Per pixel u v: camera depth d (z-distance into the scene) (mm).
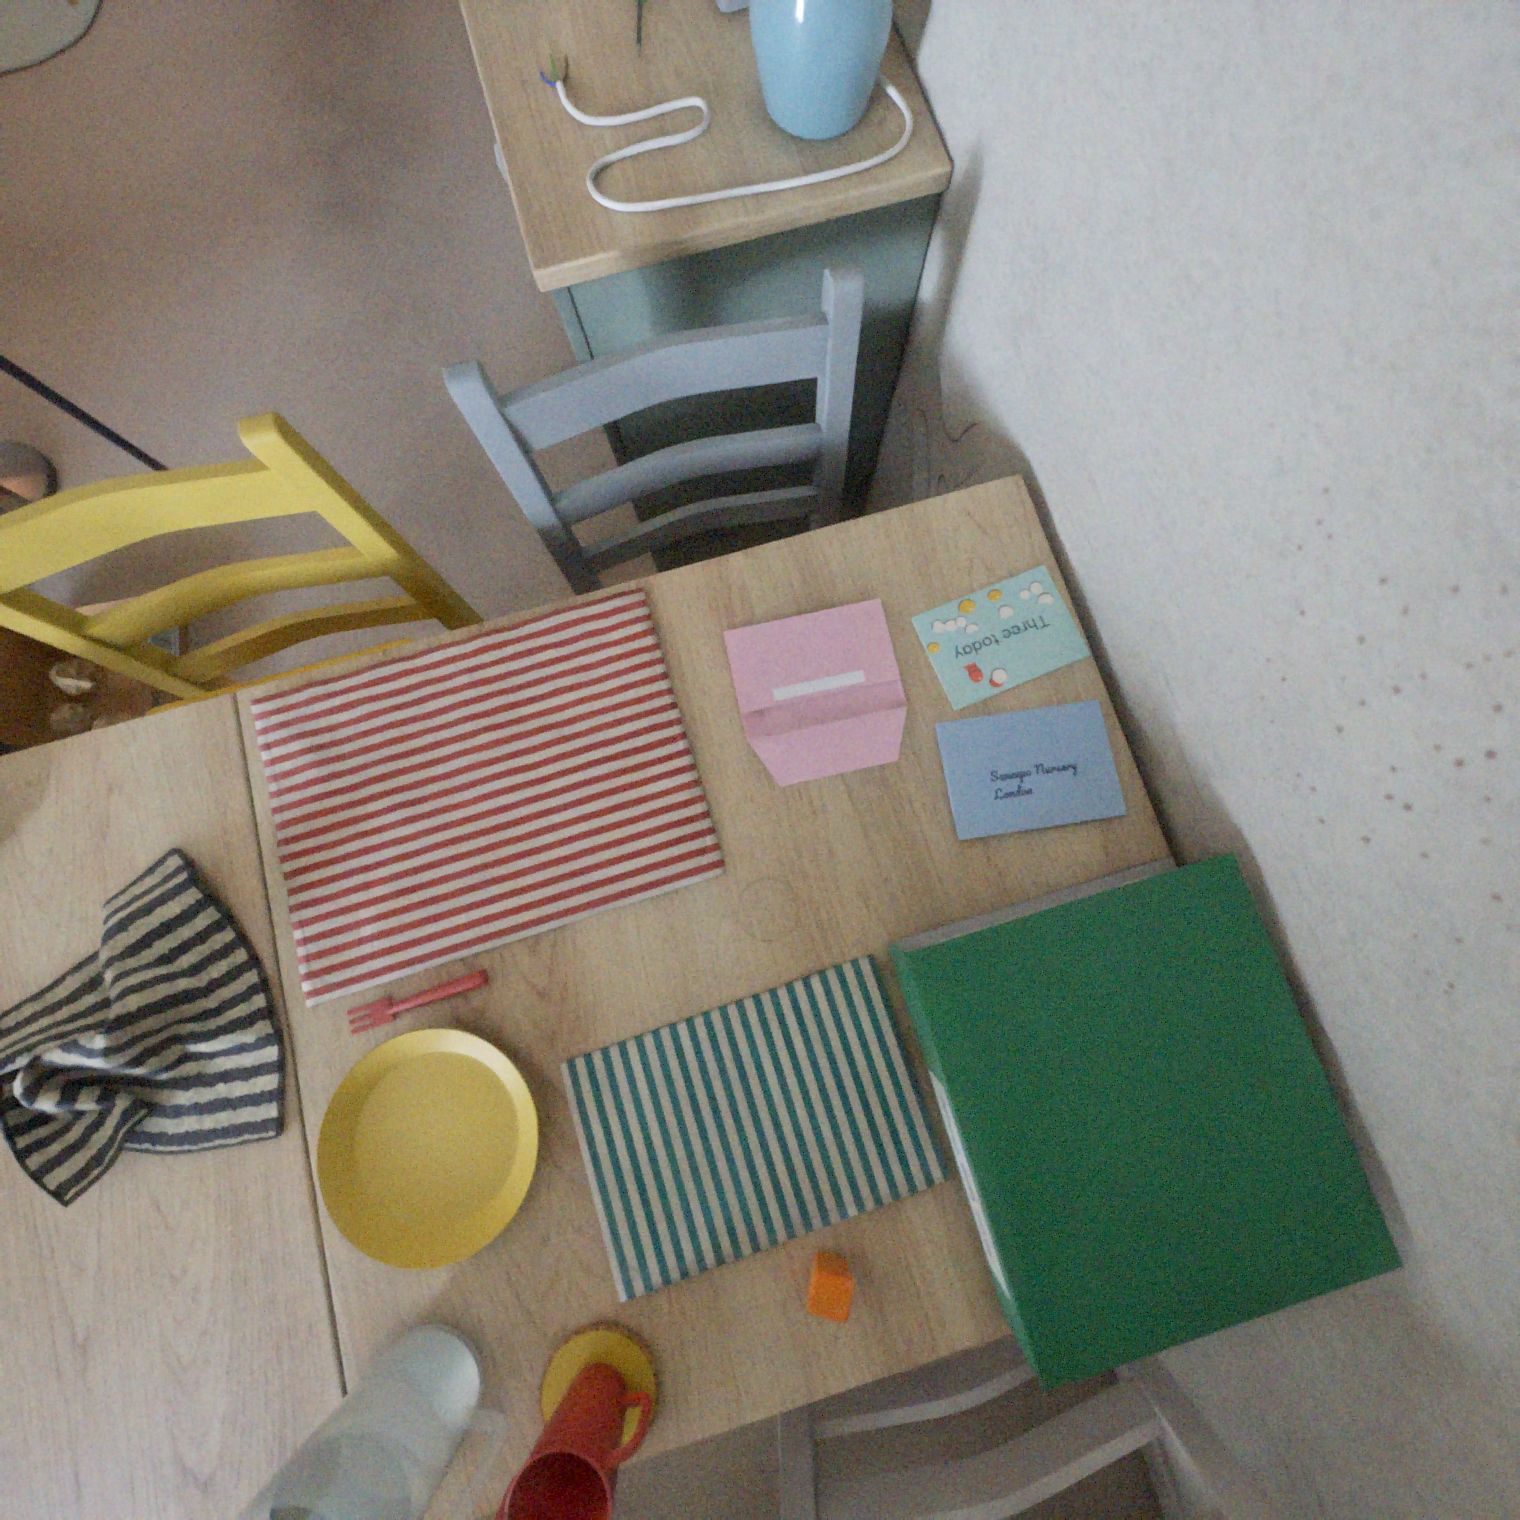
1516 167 244
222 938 533
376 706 566
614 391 552
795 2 504
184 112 1593
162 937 523
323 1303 491
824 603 586
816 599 587
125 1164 508
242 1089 514
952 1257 496
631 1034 524
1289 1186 436
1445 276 273
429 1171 503
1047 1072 448
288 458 505
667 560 1132
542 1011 527
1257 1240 430
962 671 573
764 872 546
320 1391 482
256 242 1528
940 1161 504
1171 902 467
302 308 1498
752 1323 489
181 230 1534
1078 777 553
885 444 978
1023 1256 429
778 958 534
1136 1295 425
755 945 535
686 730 566
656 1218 498
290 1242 499
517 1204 487
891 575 591
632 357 529
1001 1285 460
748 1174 503
